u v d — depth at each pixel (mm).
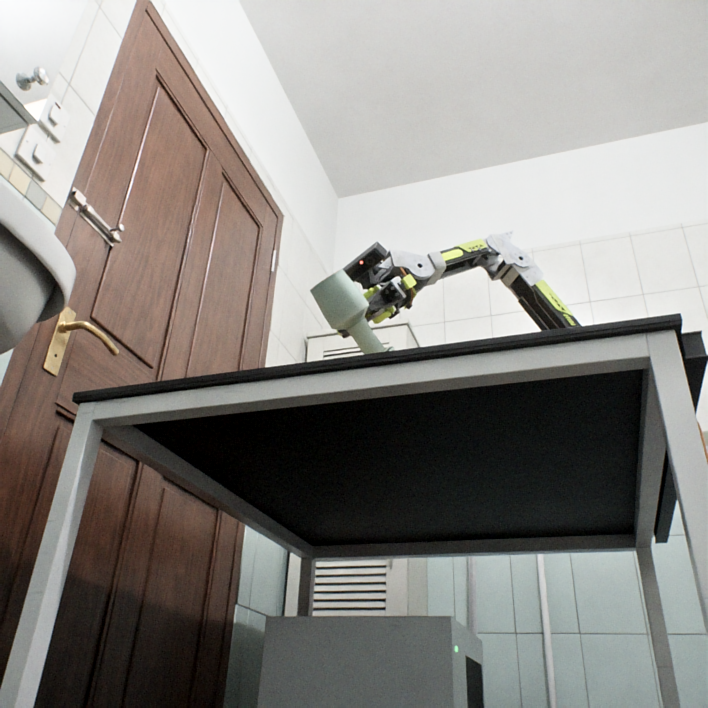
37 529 1313
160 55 1995
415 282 1226
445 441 1316
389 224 3346
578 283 2808
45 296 914
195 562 1822
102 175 1652
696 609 2085
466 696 1195
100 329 1584
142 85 1879
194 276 2014
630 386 1082
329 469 1487
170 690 1644
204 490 1541
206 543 1888
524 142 3170
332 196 3468
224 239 2242
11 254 832
